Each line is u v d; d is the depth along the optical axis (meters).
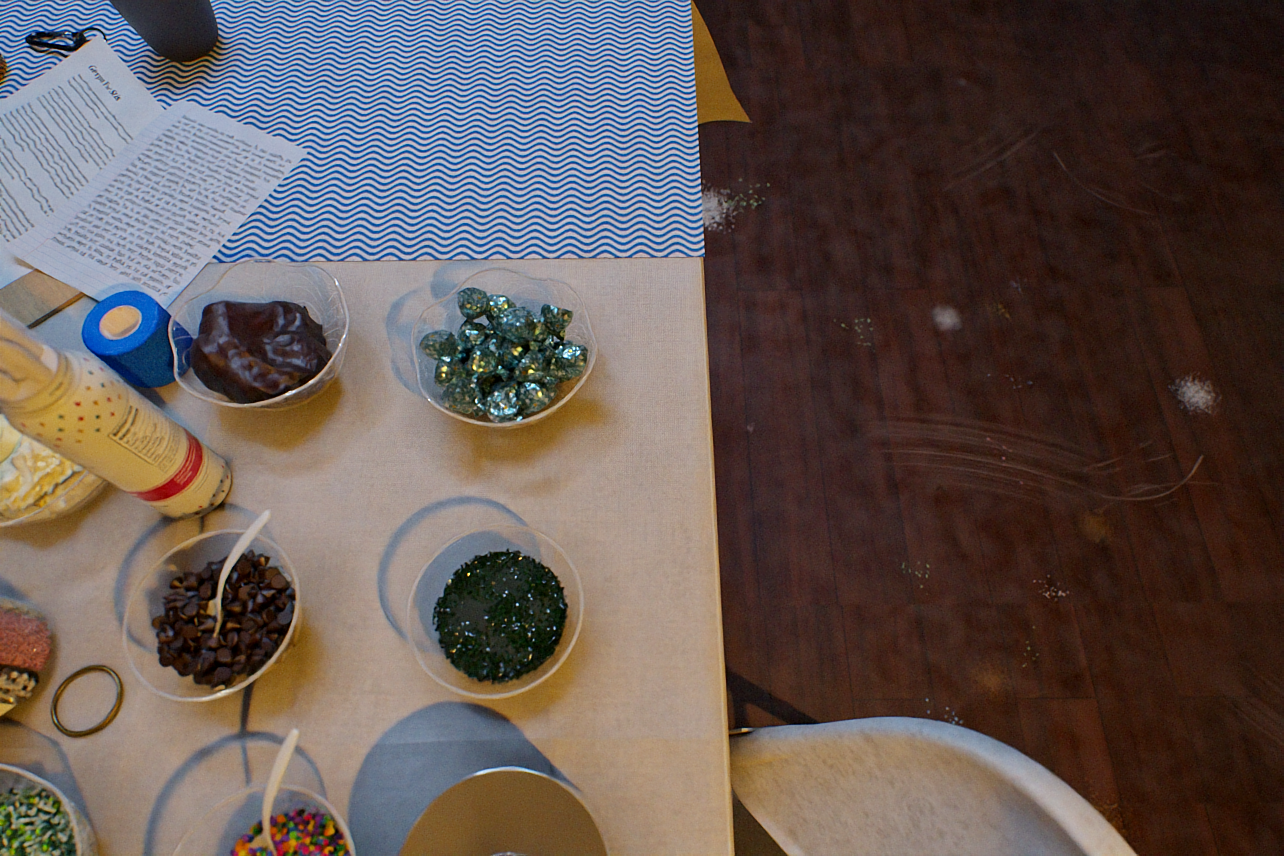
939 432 1.382
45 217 0.653
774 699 1.194
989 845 0.442
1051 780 0.406
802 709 1.187
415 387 0.586
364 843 0.457
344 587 0.521
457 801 0.401
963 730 0.452
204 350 0.523
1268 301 1.494
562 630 0.478
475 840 0.396
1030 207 1.597
